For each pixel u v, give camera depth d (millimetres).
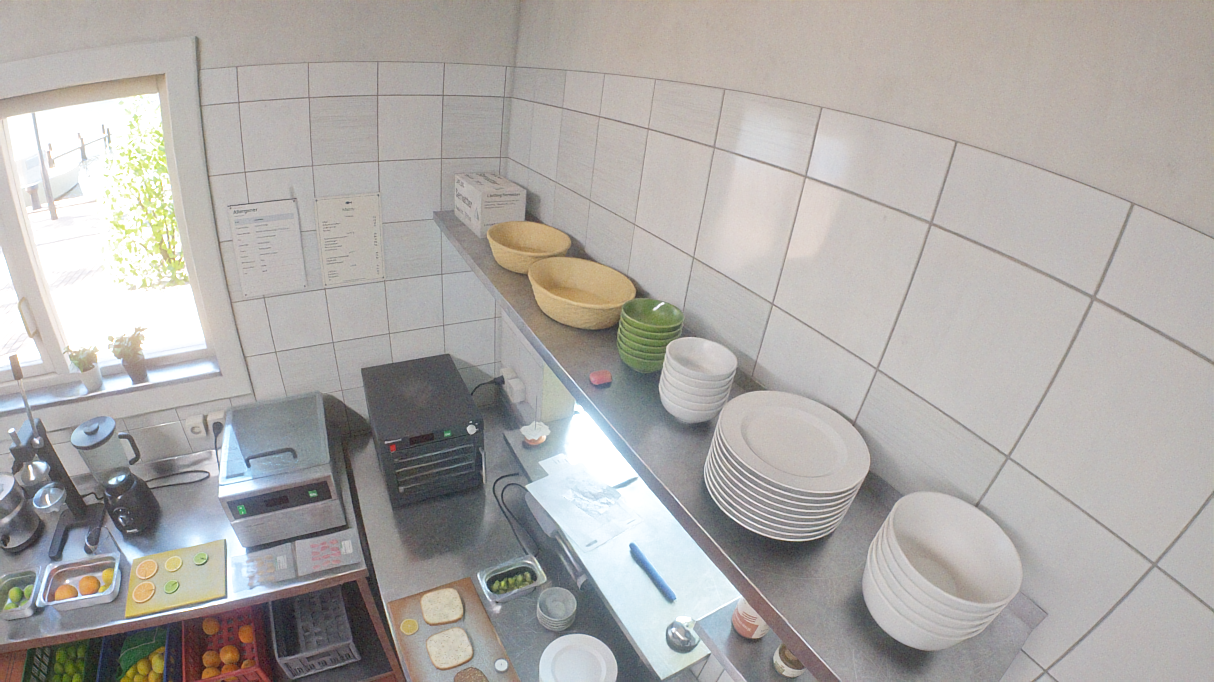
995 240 461
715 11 742
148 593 1024
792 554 544
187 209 1147
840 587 506
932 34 467
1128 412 362
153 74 971
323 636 1691
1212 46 237
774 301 759
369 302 1604
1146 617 340
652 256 1014
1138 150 320
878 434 632
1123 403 366
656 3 860
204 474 1461
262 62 1091
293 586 1204
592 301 1061
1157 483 338
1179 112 279
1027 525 463
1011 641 438
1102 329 378
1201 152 272
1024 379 456
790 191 694
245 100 1111
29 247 978
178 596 1055
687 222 904
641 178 1002
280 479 1248
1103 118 341
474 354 1927
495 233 1238
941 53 465
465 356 1910
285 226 1336
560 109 1246
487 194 1291
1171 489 326
